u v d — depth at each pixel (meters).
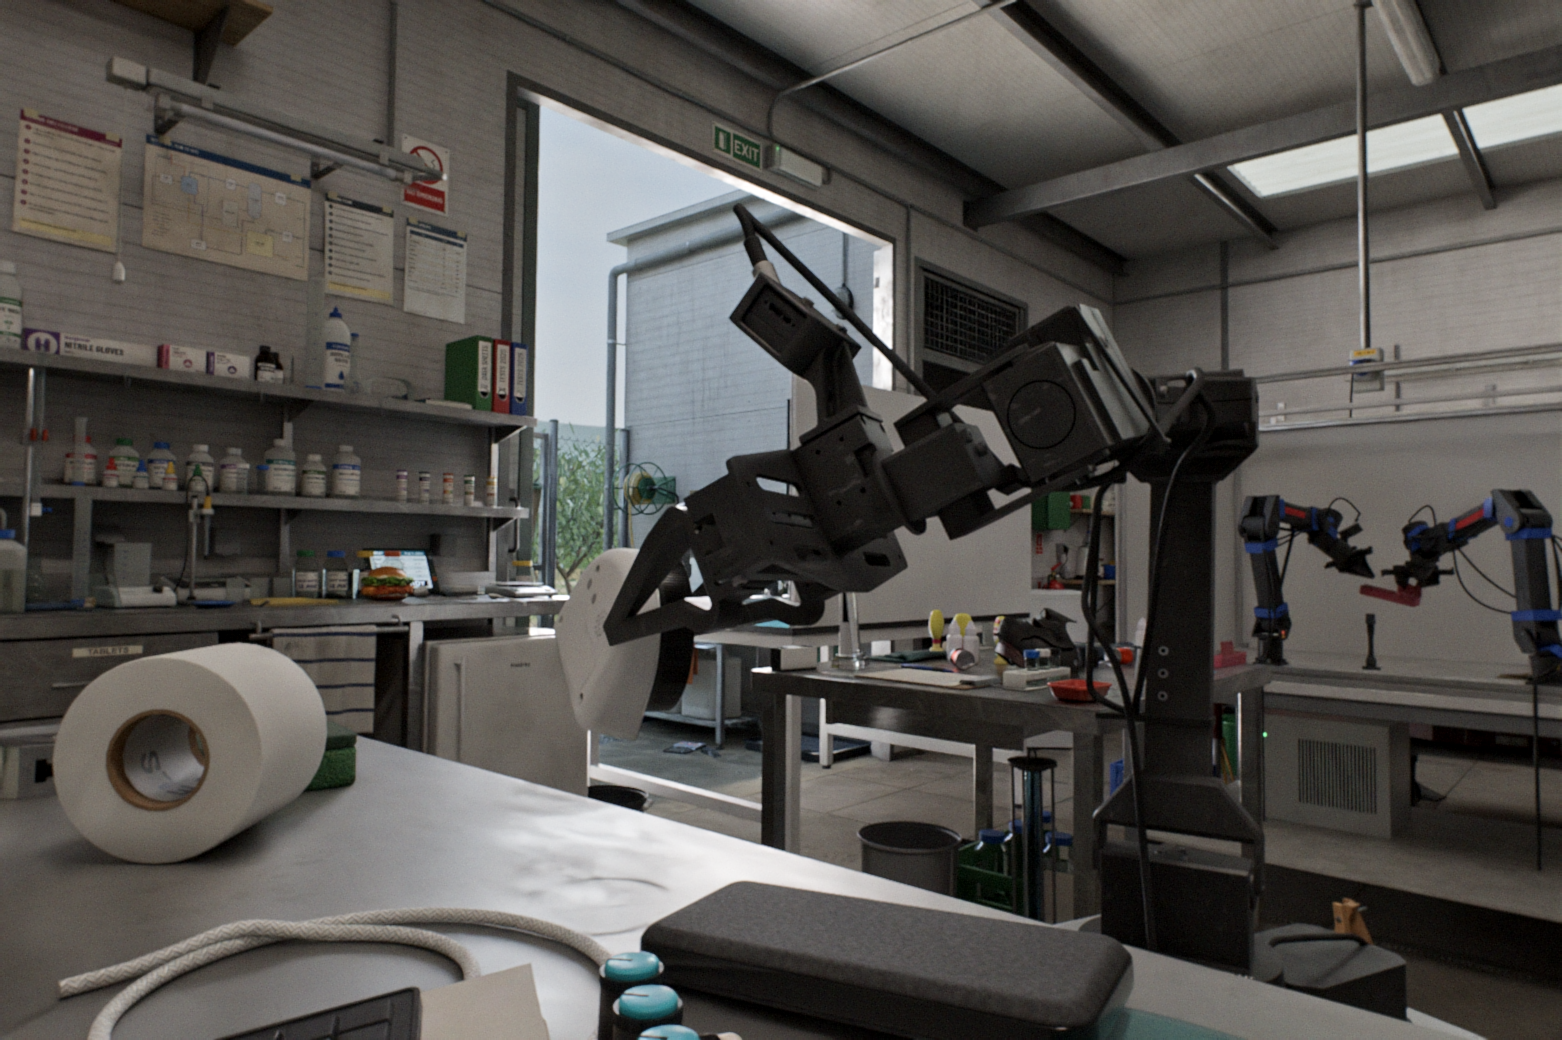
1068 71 4.141
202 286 2.651
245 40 2.746
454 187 3.220
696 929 0.330
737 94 4.241
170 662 0.456
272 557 2.770
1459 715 2.317
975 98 4.648
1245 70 4.359
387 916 0.380
